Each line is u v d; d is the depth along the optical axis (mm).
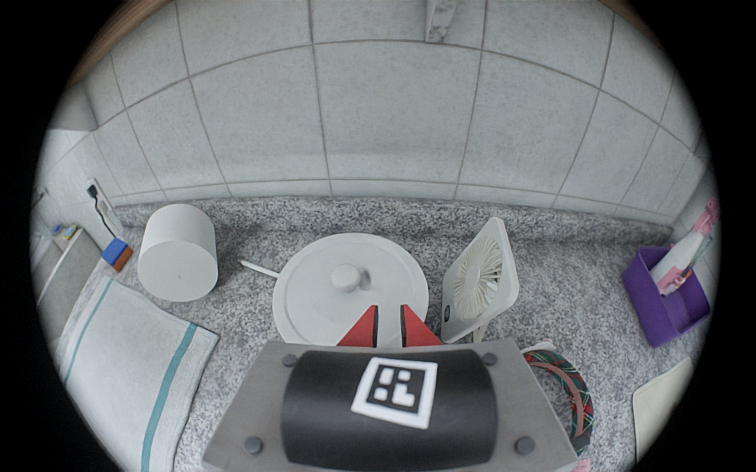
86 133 242
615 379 194
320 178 359
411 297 201
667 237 341
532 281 336
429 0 157
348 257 228
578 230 367
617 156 259
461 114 270
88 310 252
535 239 395
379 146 315
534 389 58
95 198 364
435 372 54
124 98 219
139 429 145
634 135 221
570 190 329
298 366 57
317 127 297
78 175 324
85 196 388
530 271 350
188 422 182
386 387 51
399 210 370
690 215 257
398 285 207
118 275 334
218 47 202
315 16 189
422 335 119
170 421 172
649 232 341
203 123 283
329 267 220
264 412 56
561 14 141
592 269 342
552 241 396
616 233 360
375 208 370
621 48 135
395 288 205
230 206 382
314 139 310
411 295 202
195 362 238
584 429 144
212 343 262
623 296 289
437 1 131
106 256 331
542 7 144
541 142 279
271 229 419
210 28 179
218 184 371
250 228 421
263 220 403
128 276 335
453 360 58
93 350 200
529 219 361
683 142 175
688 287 222
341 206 371
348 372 56
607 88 188
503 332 282
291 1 172
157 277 250
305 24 195
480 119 271
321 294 199
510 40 188
